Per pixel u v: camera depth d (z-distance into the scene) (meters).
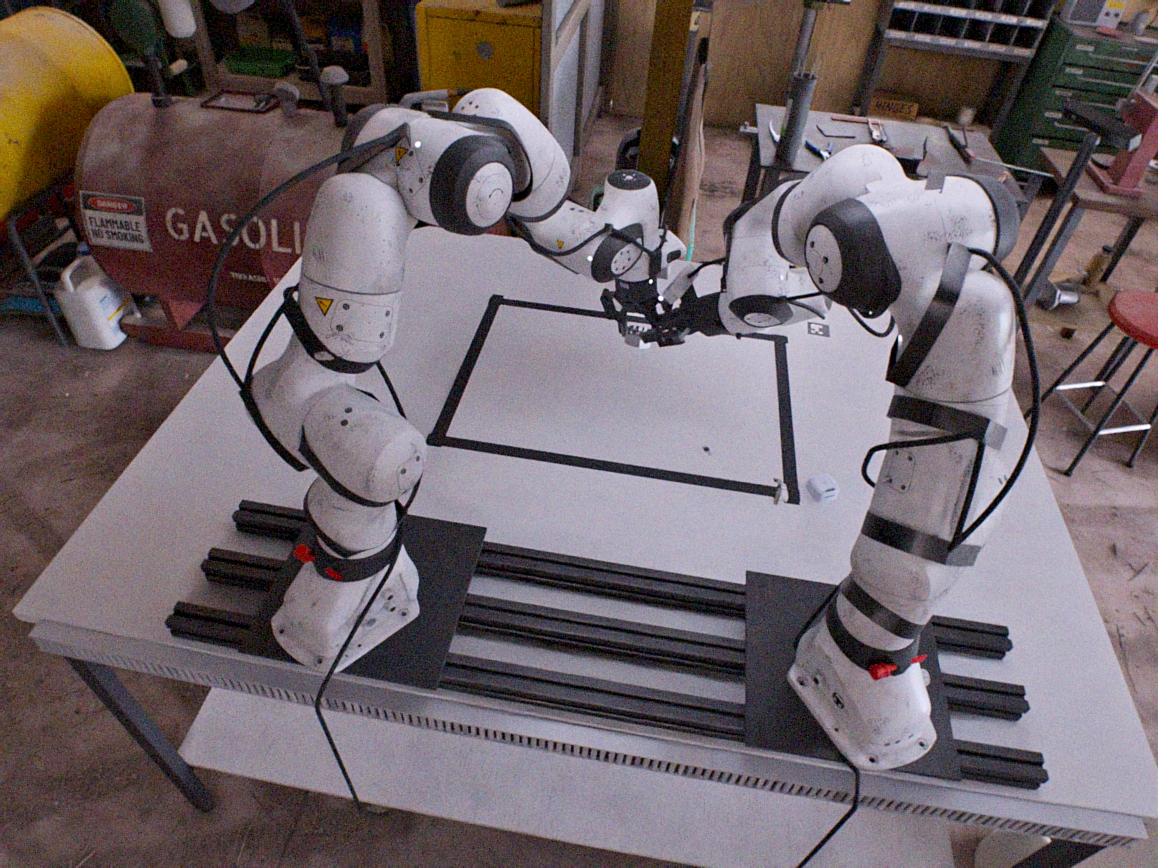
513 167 0.801
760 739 0.997
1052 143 4.256
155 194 2.442
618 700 1.032
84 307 2.780
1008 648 1.134
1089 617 1.226
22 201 2.632
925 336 0.694
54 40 2.704
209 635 1.073
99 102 2.839
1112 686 1.135
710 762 1.020
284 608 1.043
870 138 2.763
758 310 1.109
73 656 1.109
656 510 1.338
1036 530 1.360
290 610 1.027
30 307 3.028
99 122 2.481
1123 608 2.334
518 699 1.052
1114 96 4.031
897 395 0.760
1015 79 4.213
